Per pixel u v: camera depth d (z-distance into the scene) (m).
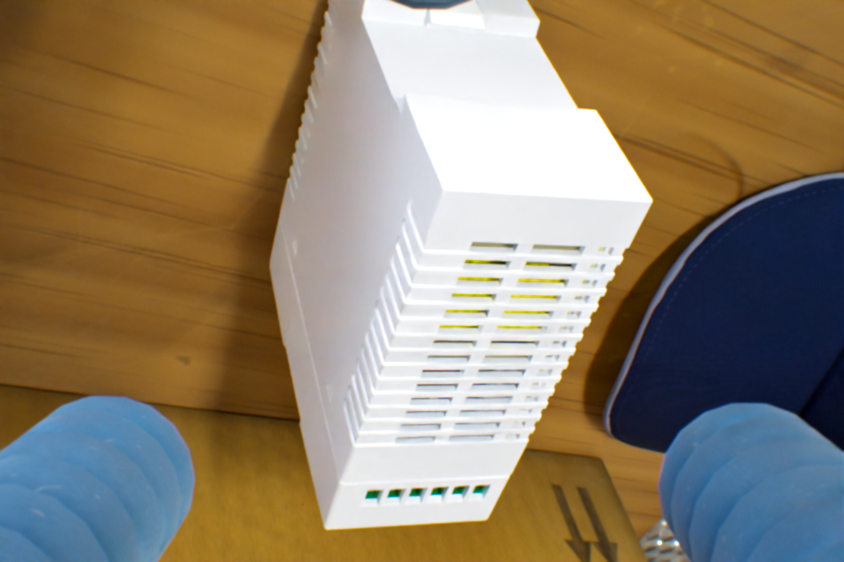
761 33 0.280
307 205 0.254
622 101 0.285
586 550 0.362
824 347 0.329
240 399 0.333
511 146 0.185
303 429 0.252
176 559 0.284
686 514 0.086
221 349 0.315
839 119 0.310
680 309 0.328
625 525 0.382
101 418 0.088
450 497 0.237
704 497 0.083
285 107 0.260
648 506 0.444
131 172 0.263
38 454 0.079
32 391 0.305
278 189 0.278
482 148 0.182
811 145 0.315
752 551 0.072
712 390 0.345
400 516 0.235
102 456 0.081
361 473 0.220
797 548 0.068
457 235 0.178
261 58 0.249
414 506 0.234
